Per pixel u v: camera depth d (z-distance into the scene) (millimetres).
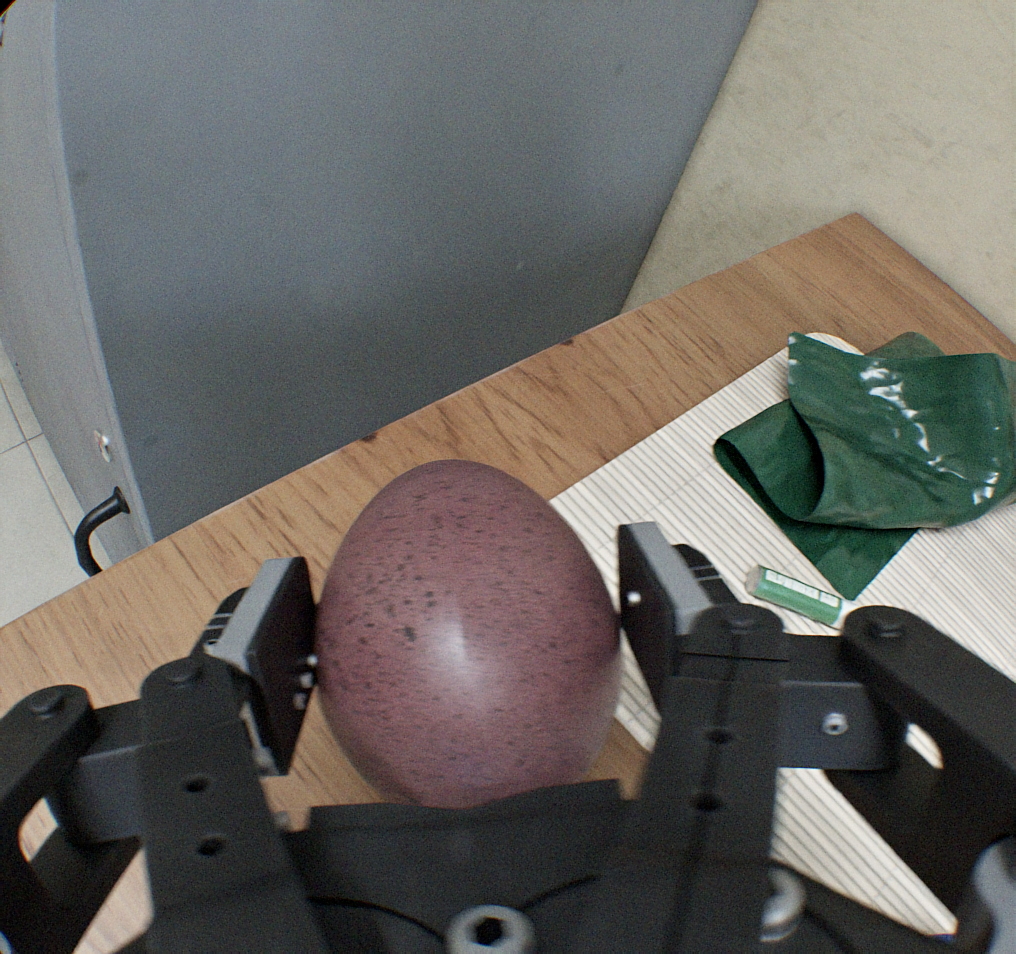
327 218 343
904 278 421
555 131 411
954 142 392
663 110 468
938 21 357
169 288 305
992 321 428
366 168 336
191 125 253
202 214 289
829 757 89
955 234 421
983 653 252
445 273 445
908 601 258
